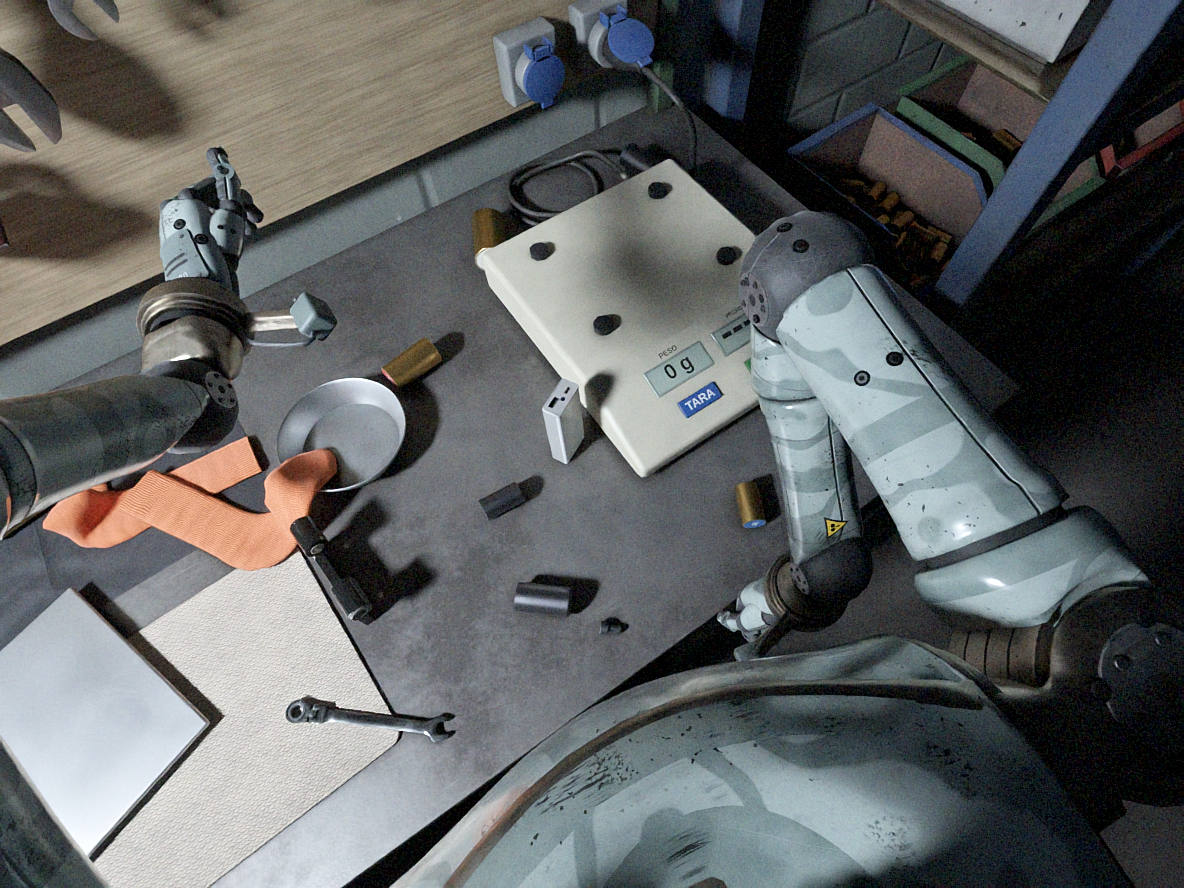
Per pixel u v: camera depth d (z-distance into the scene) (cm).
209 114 66.8
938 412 28.7
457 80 79.6
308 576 68.4
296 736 61.2
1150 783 22.9
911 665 24.0
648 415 70.6
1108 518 162.3
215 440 38.1
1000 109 125.6
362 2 67.3
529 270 77.9
